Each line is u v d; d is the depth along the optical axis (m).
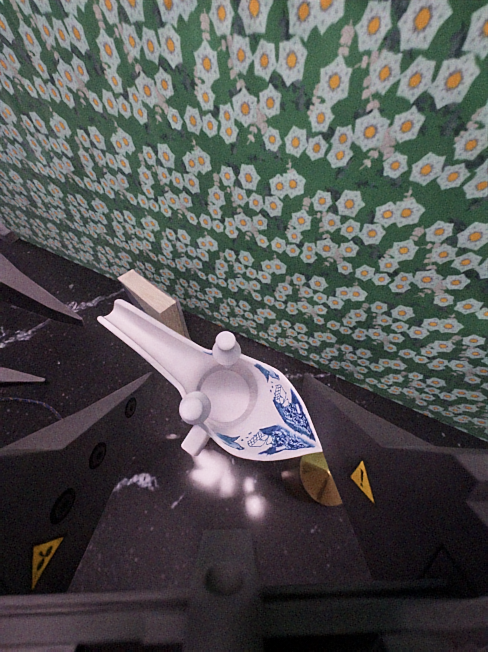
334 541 0.348
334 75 0.176
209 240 0.363
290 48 0.176
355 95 0.179
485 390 0.339
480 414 0.381
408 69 0.159
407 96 0.168
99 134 0.309
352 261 0.282
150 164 0.308
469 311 0.264
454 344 0.305
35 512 0.058
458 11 0.136
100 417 0.080
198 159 0.273
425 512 0.057
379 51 0.159
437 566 0.053
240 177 0.267
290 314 0.409
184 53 0.206
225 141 0.245
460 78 0.152
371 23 0.152
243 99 0.212
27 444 0.066
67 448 0.067
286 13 0.164
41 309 0.131
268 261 0.341
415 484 0.059
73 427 0.074
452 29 0.141
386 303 0.305
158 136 0.274
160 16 0.195
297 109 0.200
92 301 0.589
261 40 0.180
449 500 0.051
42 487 0.060
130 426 0.099
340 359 0.441
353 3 0.149
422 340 0.323
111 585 0.319
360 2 0.148
